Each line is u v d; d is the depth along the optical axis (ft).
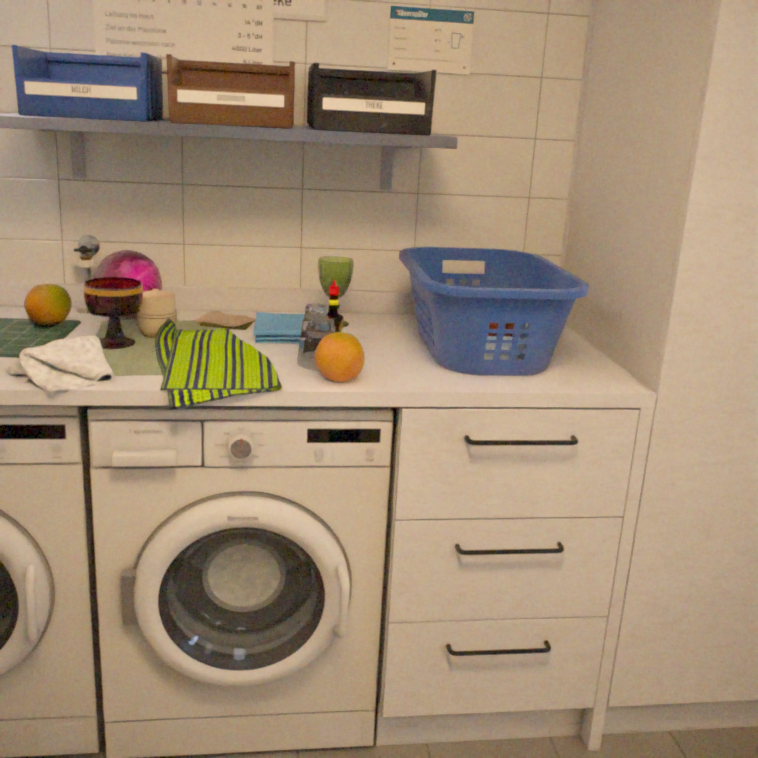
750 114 5.032
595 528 5.775
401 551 5.639
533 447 5.526
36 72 6.058
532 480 5.600
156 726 5.939
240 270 7.070
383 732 6.275
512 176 7.118
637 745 6.446
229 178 6.832
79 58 6.343
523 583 5.837
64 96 5.625
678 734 6.584
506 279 6.883
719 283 5.339
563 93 6.961
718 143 5.062
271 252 7.056
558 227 7.303
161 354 5.754
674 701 6.324
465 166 7.043
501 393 5.380
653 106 5.628
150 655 5.752
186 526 5.336
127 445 5.261
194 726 5.979
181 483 5.398
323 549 5.502
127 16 6.356
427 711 6.065
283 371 5.576
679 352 5.450
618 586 5.944
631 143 5.964
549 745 6.398
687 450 5.679
